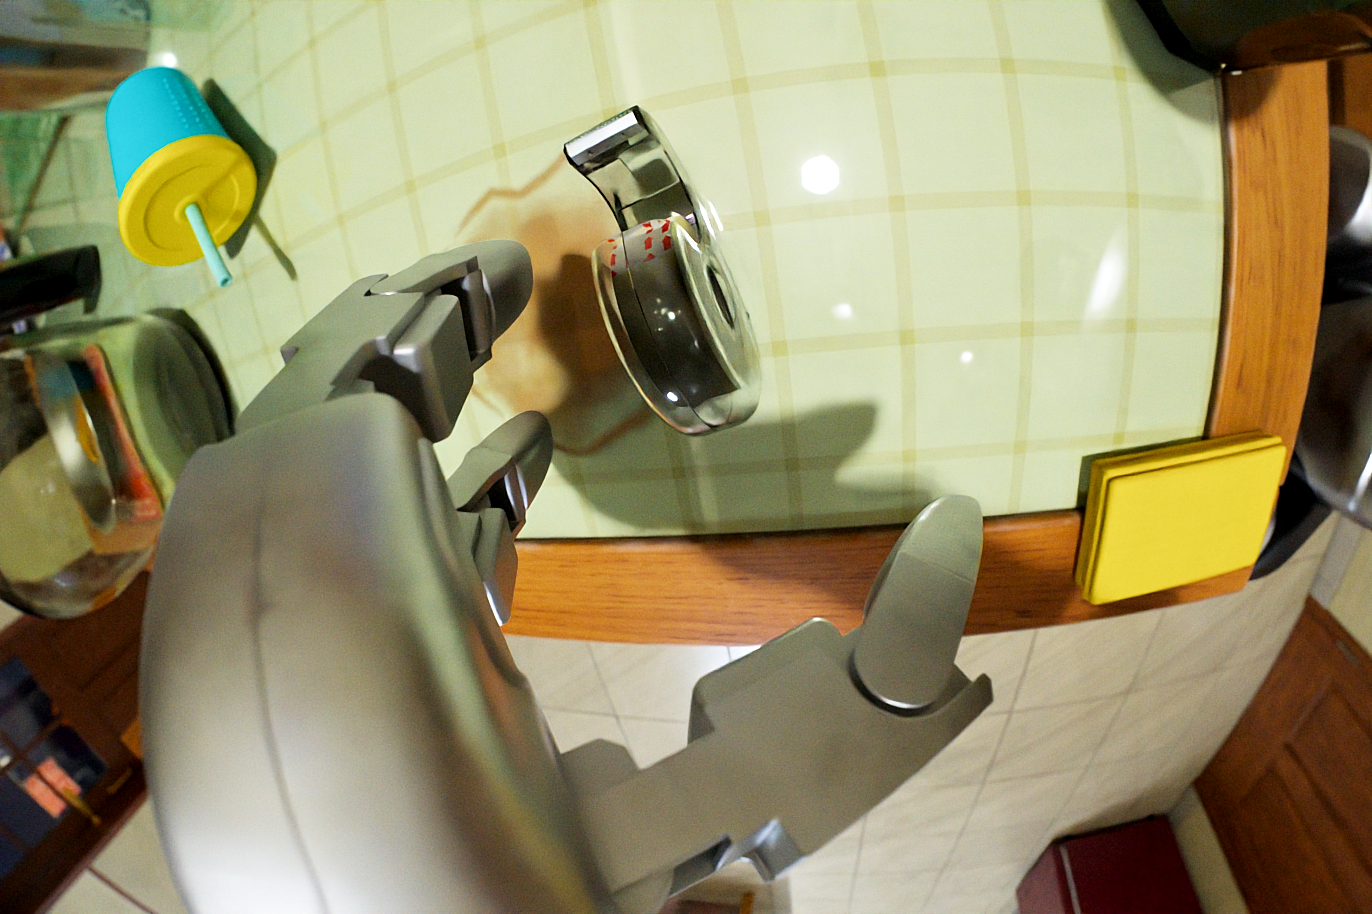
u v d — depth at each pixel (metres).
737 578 0.237
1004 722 1.220
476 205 0.186
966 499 0.094
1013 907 1.835
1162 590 0.192
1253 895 0.701
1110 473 0.163
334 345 0.069
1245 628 0.925
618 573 0.251
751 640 0.253
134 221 0.141
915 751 0.052
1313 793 0.627
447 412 0.085
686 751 0.053
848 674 0.065
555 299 0.197
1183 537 0.159
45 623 1.090
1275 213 0.112
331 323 0.076
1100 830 1.421
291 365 0.064
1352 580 0.656
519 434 0.151
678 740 1.497
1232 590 0.182
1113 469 0.163
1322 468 0.151
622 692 1.441
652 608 0.256
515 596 0.275
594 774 0.053
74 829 0.926
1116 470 0.163
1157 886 1.050
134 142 0.131
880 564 0.219
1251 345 0.137
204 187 0.166
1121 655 1.050
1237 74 0.095
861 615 0.233
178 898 1.178
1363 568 0.621
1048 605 0.210
